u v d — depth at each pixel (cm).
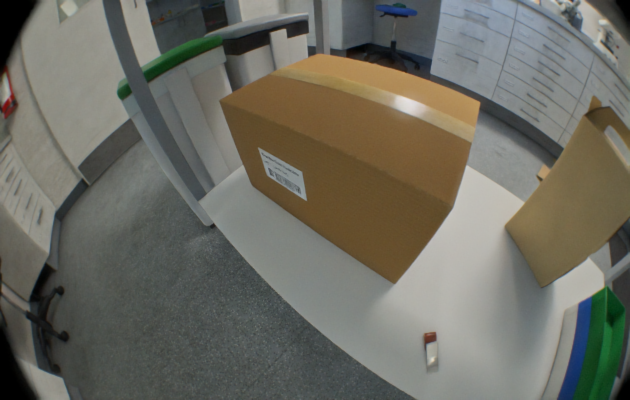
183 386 37.3
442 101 28.1
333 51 176.0
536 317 24.6
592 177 14.7
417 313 30.1
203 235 69.1
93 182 96.3
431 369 24.1
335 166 23.3
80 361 27.3
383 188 20.5
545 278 26.8
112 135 98.2
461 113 26.1
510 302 28.1
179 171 38.9
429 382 22.9
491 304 28.8
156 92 34.0
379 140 21.8
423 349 26.4
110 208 79.3
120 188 88.4
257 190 47.6
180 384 37.5
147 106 26.8
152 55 95.9
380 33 180.2
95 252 62.2
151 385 34.6
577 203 18.7
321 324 30.2
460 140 21.9
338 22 144.4
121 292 52.7
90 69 59.5
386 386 39.9
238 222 42.5
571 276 26.8
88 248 63.1
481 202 42.8
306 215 38.0
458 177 18.3
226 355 45.2
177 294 55.2
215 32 45.8
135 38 77.1
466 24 86.4
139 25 73.4
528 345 21.8
